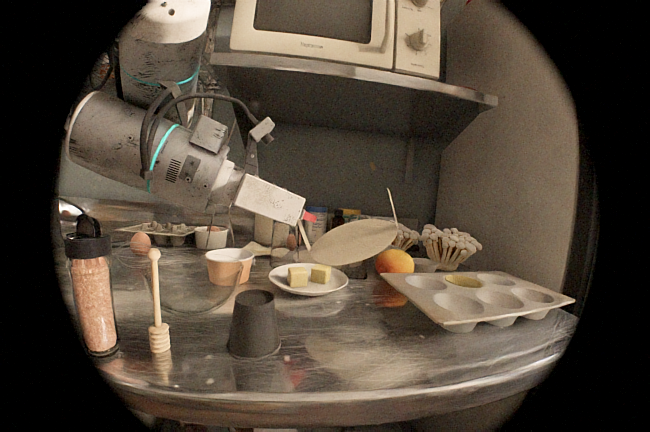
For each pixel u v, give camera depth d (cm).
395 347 27.7
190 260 48.8
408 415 20.7
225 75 52.7
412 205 100.8
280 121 89.2
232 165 31.8
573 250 42.6
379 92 57.3
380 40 52.1
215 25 83.5
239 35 48.4
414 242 65.6
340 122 85.1
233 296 38.0
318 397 19.9
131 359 20.6
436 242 61.4
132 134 24.4
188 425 64.8
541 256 50.8
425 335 30.6
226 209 87.6
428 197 101.3
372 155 96.5
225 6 83.4
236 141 89.7
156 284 22.4
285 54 50.3
